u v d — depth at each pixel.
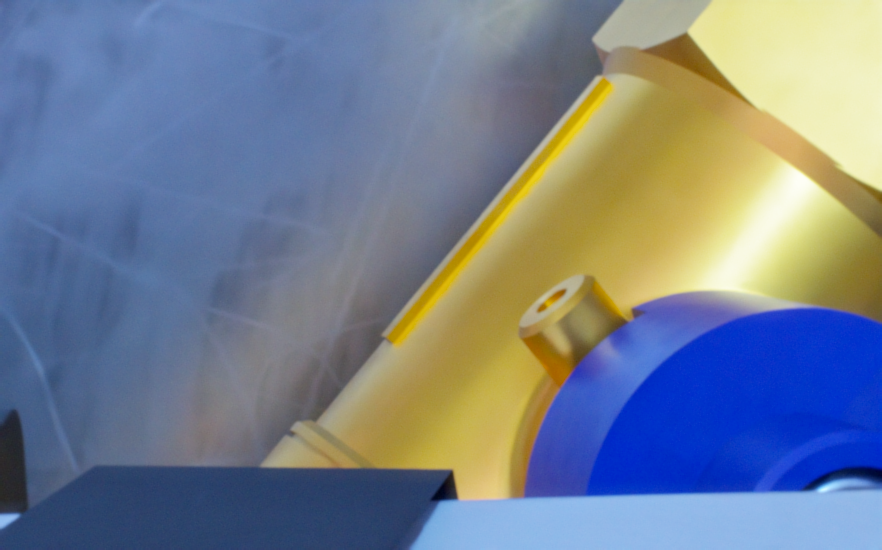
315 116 0.185
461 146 0.188
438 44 0.187
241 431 0.185
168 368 0.183
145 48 0.182
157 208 0.182
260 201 0.184
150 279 0.183
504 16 0.189
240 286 0.184
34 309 0.180
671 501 0.084
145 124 0.182
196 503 0.082
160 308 0.183
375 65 0.186
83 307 0.181
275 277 0.185
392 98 0.187
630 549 0.079
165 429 0.183
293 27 0.185
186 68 0.183
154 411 0.183
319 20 0.185
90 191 0.181
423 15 0.187
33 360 0.181
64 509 0.081
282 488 0.084
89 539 0.077
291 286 0.185
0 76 0.179
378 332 0.187
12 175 0.180
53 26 0.180
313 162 0.185
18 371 0.180
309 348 0.186
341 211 0.186
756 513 0.083
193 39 0.183
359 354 0.187
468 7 0.188
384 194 0.187
